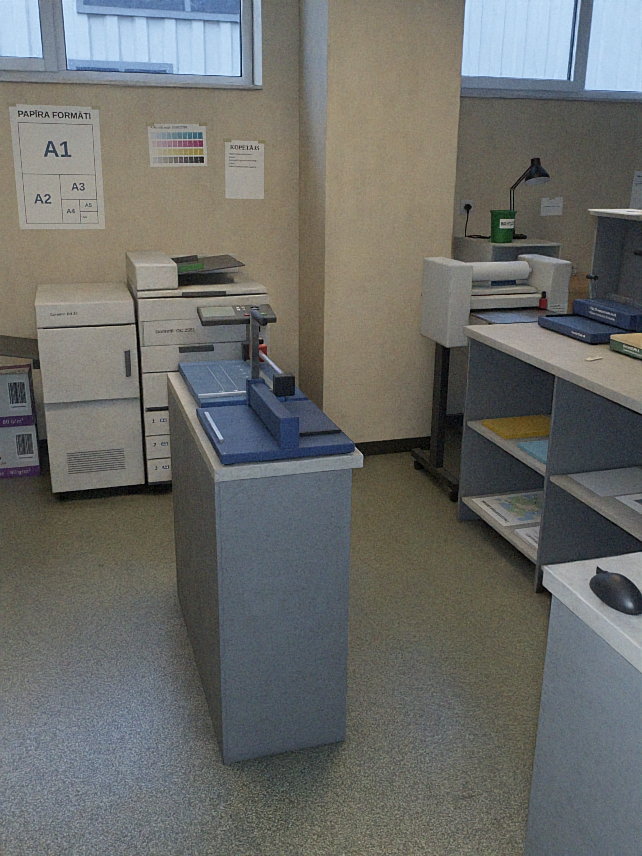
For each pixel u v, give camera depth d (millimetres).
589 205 5080
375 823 2052
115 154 4208
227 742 2226
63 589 3134
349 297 4275
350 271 4235
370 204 4160
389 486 4149
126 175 4253
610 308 3292
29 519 3729
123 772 2211
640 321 3178
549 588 1322
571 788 1309
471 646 2799
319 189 4167
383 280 4302
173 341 3779
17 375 4065
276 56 4292
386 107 4038
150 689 2555
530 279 4013
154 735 2353
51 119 4073
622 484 2921
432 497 4021
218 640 2142
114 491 4049
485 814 2084
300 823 2049
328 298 4244
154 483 3978
